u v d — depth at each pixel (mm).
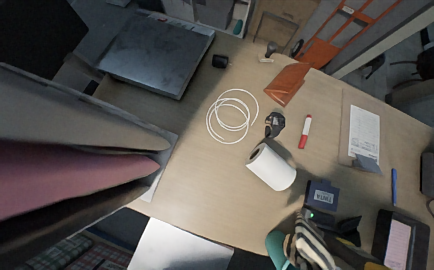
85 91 826
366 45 916
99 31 1239
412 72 1562
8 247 68
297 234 152
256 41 1325
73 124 83
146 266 387
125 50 281
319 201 303
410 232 320
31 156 84
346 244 208
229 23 1283
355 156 347
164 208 285
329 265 126
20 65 199
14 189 62
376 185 341
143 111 322
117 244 854
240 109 341
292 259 174
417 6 624
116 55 276
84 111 91
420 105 1102
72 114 80
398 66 1550
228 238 285
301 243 143
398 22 712
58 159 100
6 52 174
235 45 384
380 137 368
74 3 1286
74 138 87
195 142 319
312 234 152
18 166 70
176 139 311
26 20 180
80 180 106
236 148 325
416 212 337
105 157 152
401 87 1479
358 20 919
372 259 174
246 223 294
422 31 1751
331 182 331
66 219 107
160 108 327
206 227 286
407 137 384
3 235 70
